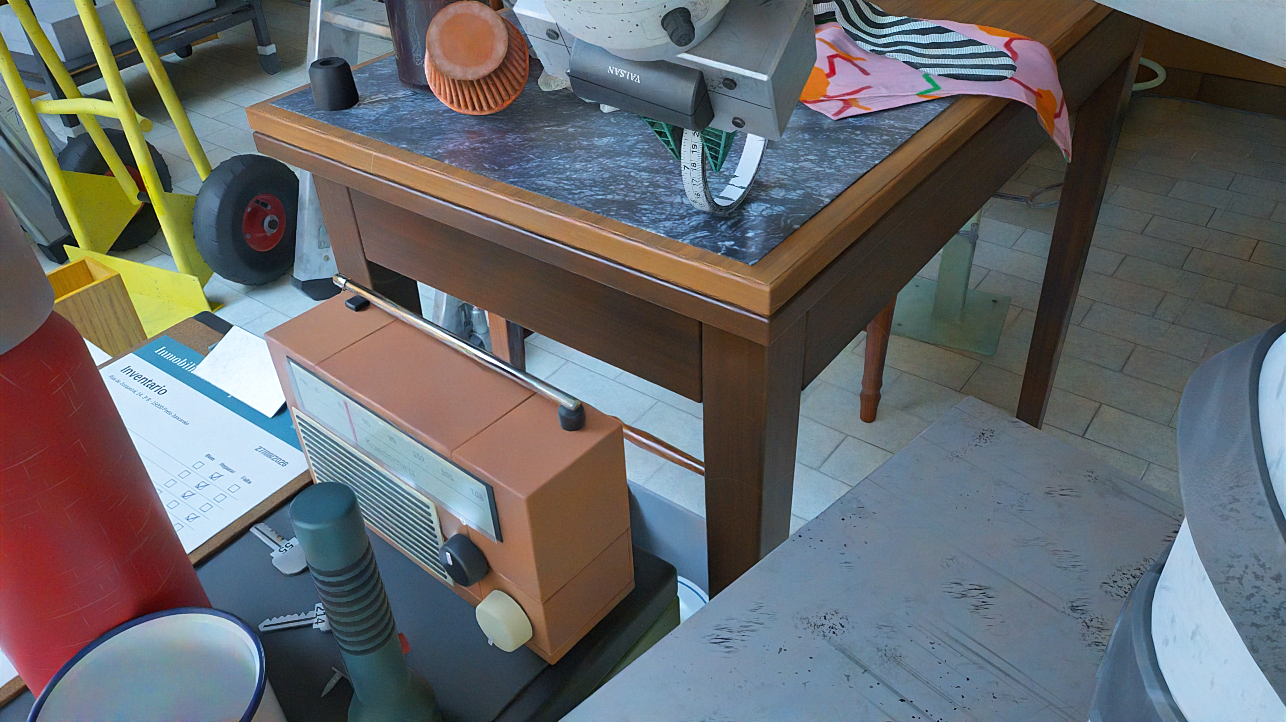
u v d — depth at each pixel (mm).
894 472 490
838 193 578
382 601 386
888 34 779
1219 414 202
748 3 395
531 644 470
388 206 736
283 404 634
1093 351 1674
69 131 2464
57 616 386
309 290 1861
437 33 646
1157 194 2121
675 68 402
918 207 693
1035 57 736
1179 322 1732
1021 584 429
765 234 542
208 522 555
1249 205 2064
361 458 496
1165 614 232
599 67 415
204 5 2787
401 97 734
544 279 662
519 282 682
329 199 785
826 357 646
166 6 2684
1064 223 1269
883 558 445
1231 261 1888
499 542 437
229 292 1954
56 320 367
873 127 653
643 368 644
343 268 829
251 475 586
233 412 636
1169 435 1494
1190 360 1642
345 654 394
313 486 362
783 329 528
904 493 478
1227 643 204
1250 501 186
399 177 654
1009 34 750
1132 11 167
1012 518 461
